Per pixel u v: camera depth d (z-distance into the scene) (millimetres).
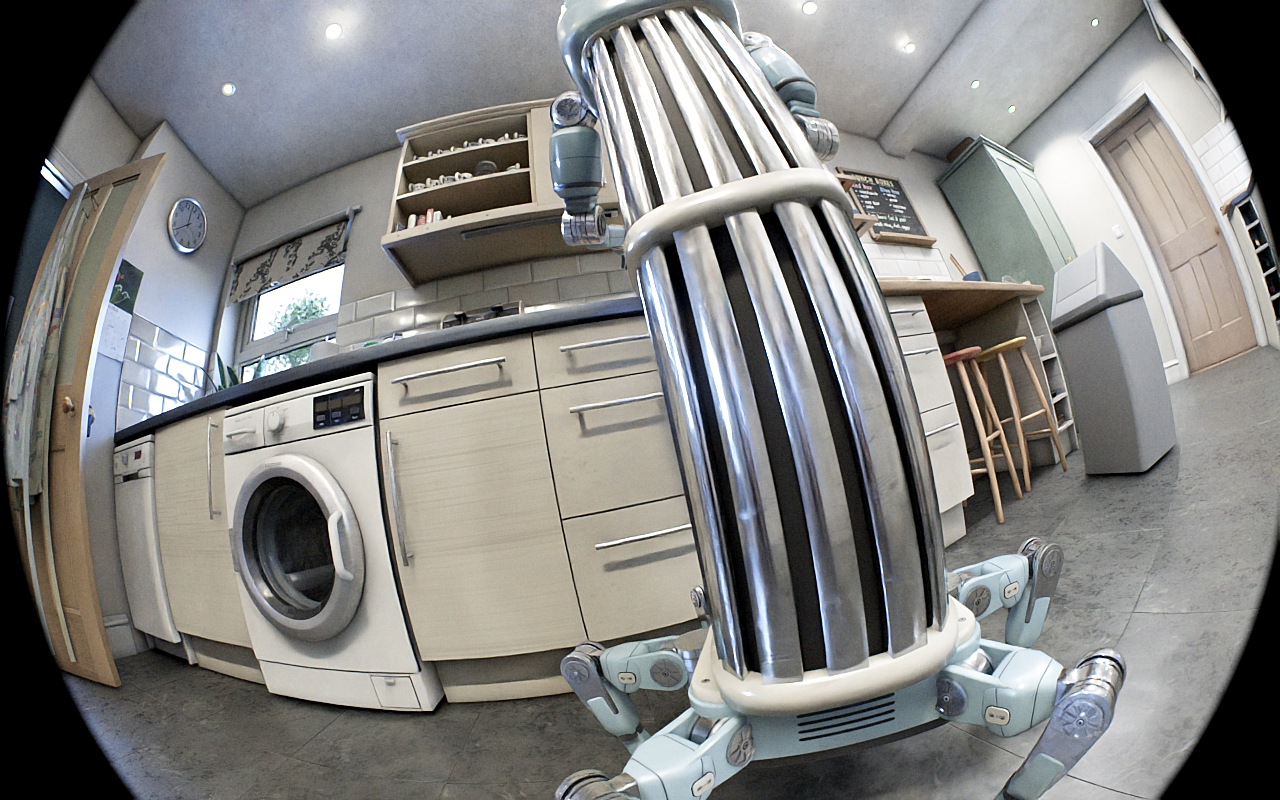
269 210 1436
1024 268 1705
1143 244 1045
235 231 1343
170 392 893
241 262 1306
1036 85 1273
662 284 327
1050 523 741
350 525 674
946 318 1525
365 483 732
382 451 766
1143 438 554
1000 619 499
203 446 652
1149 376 563
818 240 282
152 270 715
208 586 559
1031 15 725
